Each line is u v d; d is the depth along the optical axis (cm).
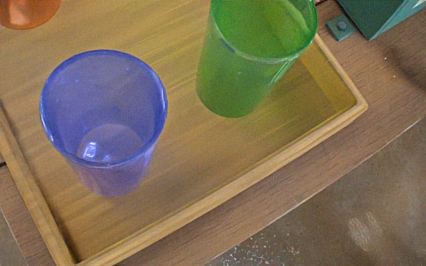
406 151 135.0
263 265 121.1
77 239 40.6
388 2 44.4
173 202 42.3
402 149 135.2
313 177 44.9
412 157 134.4
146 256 41.4
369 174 131.9
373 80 49.2
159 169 43.4
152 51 47.9
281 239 124.0
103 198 42.1
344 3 50.8
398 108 48.1
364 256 122.7
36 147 43.5
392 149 135.1
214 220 42.9
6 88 45.6
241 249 122.6
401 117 47.7
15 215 42.2
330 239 124.3
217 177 43.3
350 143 46.4
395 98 48.5
